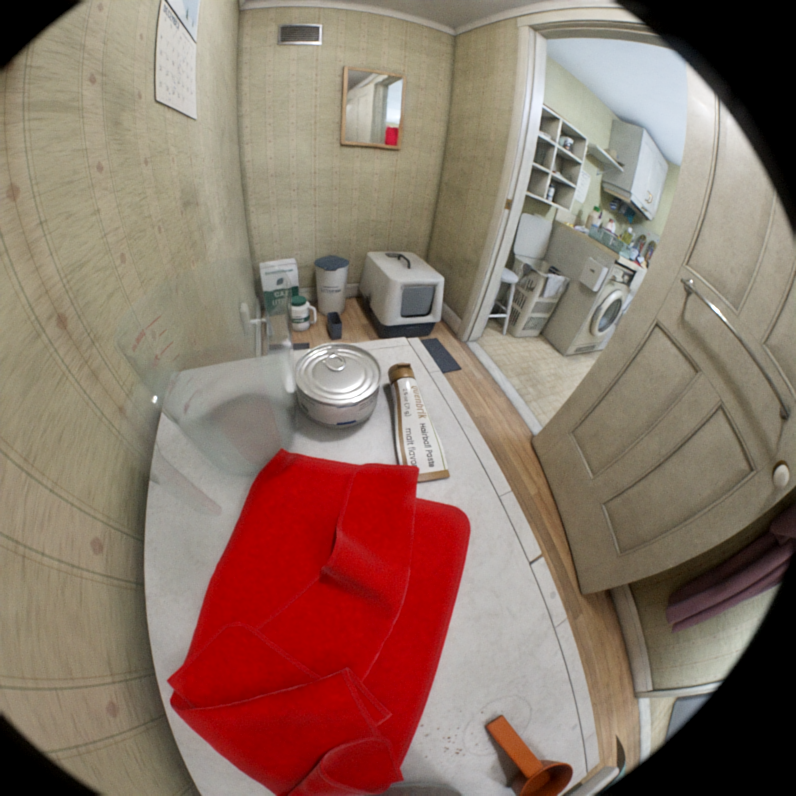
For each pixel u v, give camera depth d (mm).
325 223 1524
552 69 451
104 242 164
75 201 107
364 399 239
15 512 57
